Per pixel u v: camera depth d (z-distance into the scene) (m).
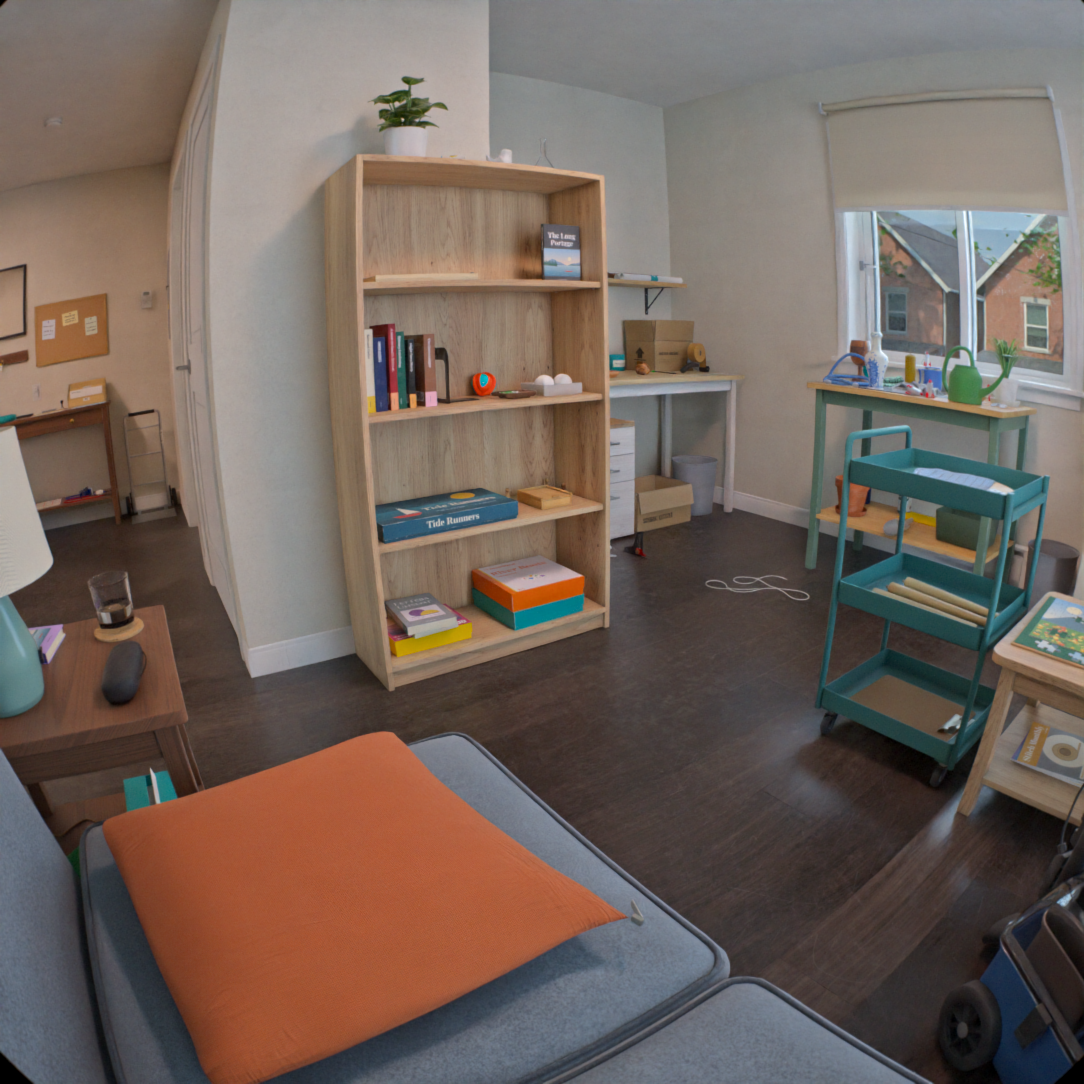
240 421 1.842
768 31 2.279
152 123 2.833
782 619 2.367
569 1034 0.477
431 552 2.261
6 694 0.705
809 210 2.989
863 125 2.533
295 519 2.004
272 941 0.450
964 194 2.225
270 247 1.758
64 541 3.507
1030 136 1.841
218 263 1.685
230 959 0.426
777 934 1.019
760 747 1.623
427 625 2.011
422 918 0.504
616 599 2.611
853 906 1.051
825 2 1.874
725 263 3.543
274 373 1.866
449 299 2.088
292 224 1.774
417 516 1.948
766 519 3.612
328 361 1.924
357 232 1.599
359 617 2.071
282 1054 0.368
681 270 3.834
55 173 3.078
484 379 2.138
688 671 2.039
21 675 0.728
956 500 1.234
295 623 2.073
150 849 0.547
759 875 1.181
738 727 1.722
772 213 3.186
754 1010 0.481
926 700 1.578
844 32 2.125
